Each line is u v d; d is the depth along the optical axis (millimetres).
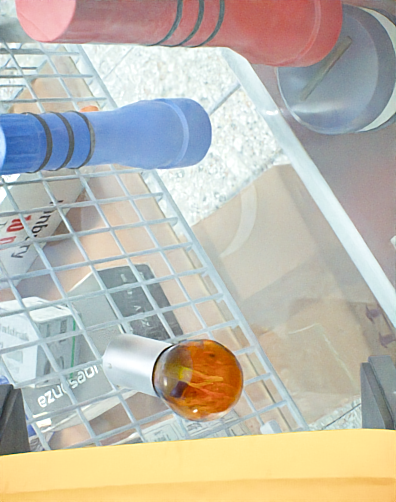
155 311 811
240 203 1287
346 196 838
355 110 757
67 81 947
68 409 701
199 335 893
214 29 484
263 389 859
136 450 198
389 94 754
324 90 769
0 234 923
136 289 885
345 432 199
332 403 1244
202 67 1481
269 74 867
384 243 823
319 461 189
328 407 1248
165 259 855
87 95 934
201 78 1485
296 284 1252
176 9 458
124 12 434
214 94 1475
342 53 755
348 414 1410
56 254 984
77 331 747
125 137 561
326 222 1267
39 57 1673
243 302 1303
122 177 922
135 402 948
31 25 426
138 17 442
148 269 911
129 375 306
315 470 186
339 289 1219
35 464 196
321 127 777
